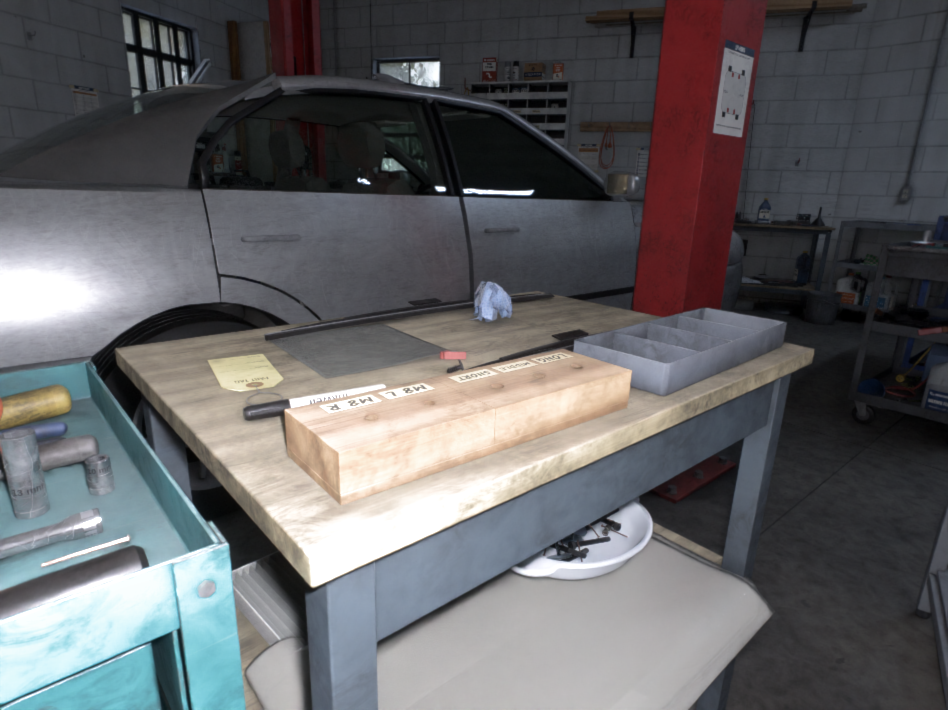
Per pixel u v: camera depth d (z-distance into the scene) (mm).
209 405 529
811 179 5399
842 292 5088
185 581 319
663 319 787
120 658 325
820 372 3623
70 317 1461
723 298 3776
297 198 1834
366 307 2002
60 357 1462
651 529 889
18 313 1395
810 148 5340
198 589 322
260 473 410
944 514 1460
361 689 396
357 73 6583
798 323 4986
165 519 423
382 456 383
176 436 715
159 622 318
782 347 792
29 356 1422
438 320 885
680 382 602
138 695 337
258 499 377
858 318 5270
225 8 5729
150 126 1624
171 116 1655
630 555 815
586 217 2741
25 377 606
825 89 5187
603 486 558
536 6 5791
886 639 1450
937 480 2278
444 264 2196
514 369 534
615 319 931
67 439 499
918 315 2882
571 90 5882
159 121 1639
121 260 1522
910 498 2135
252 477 404
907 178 4951
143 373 608
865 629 1481
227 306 1962
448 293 2228
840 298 4912
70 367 630
